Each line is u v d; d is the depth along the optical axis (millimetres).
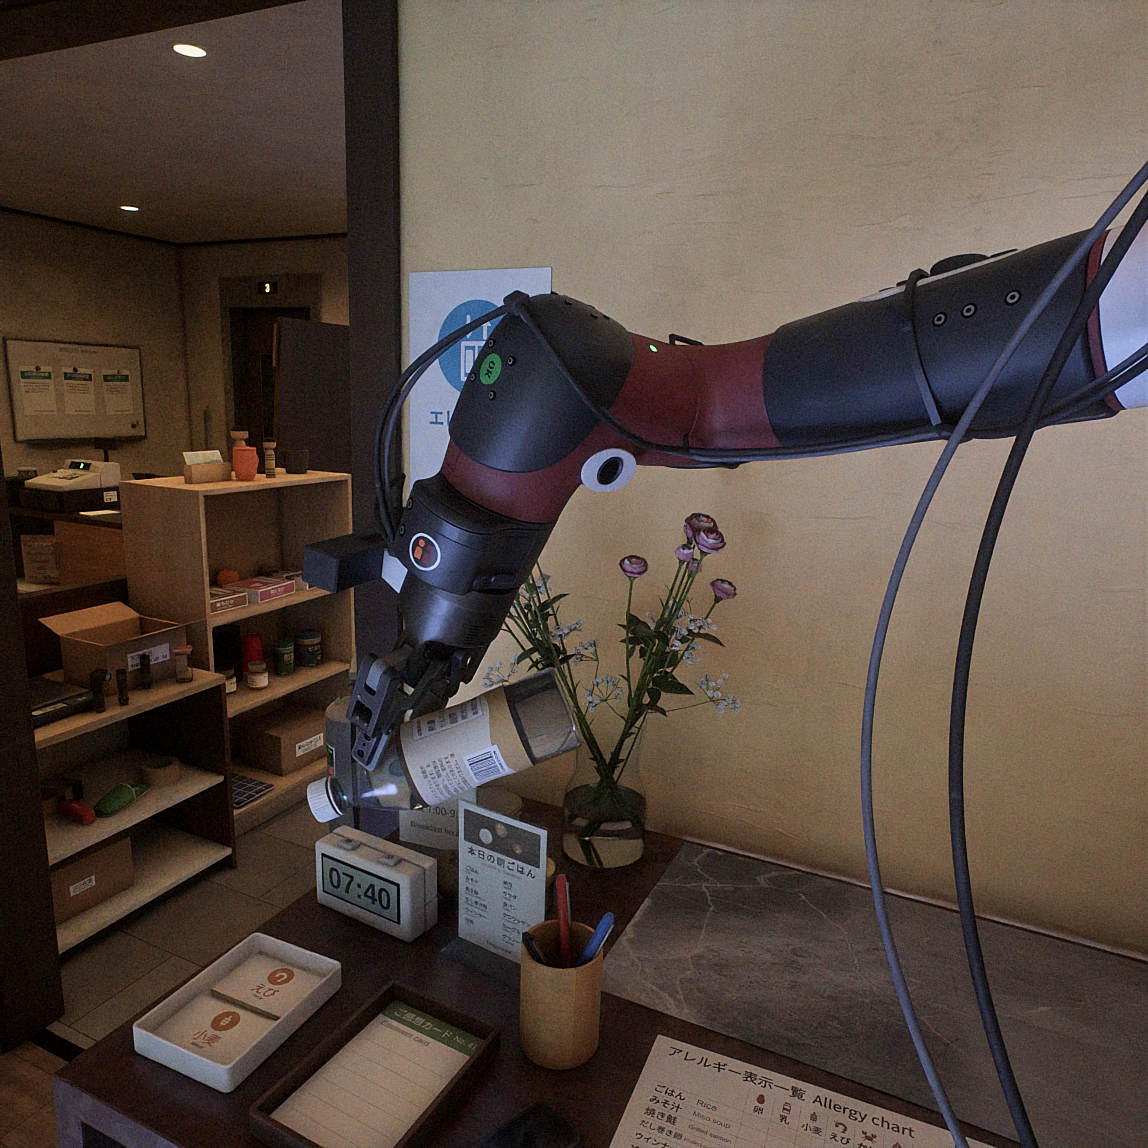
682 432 556
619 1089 671
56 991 2056
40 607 2537
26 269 5146
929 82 816
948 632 901
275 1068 681
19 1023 1983
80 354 5499
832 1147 624
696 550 1009
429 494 503
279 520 3335
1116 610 829
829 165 868
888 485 900
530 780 1177
